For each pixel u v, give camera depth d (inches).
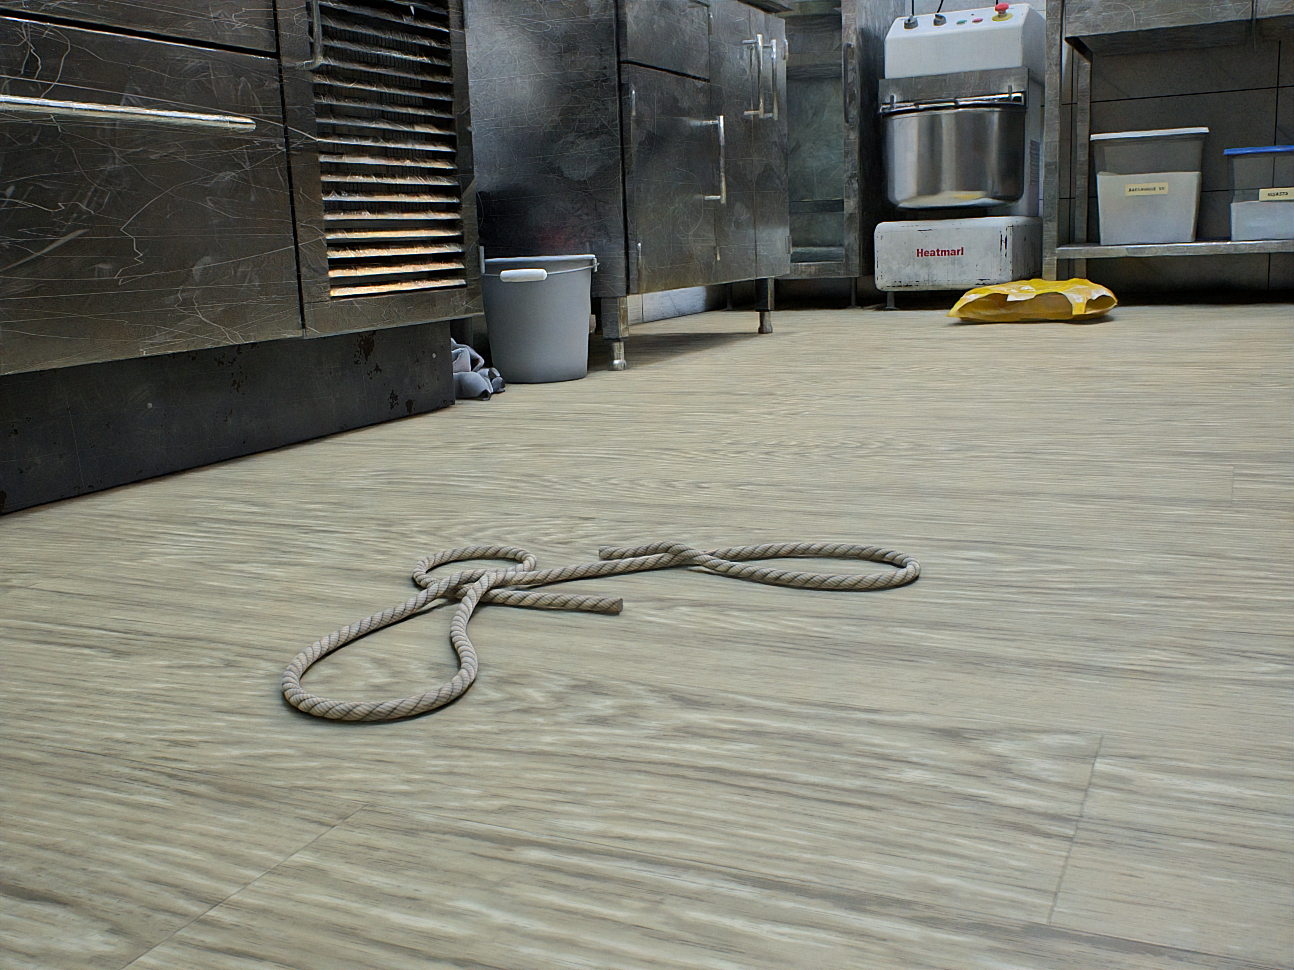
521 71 94.29
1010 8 147.23
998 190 143.38
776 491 48.80
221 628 33.98
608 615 33.63
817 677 28.28
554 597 34.27
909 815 21.46
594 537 42.54
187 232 55.58
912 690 27.24
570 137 93.62
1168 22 130.36
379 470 57.25
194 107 55.66
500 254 97.90
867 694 27.12
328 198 64.27
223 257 57.59
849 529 42.10
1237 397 68.31
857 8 149.02
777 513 44.97
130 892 19.99
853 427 63.73
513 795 22.91
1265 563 35.87
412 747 25.31
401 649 31.53
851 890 19.11
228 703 28.26
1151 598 33.05
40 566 41.84
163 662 31.33
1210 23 129.23
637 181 93.03
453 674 29.52
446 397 78.20
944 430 61.57
